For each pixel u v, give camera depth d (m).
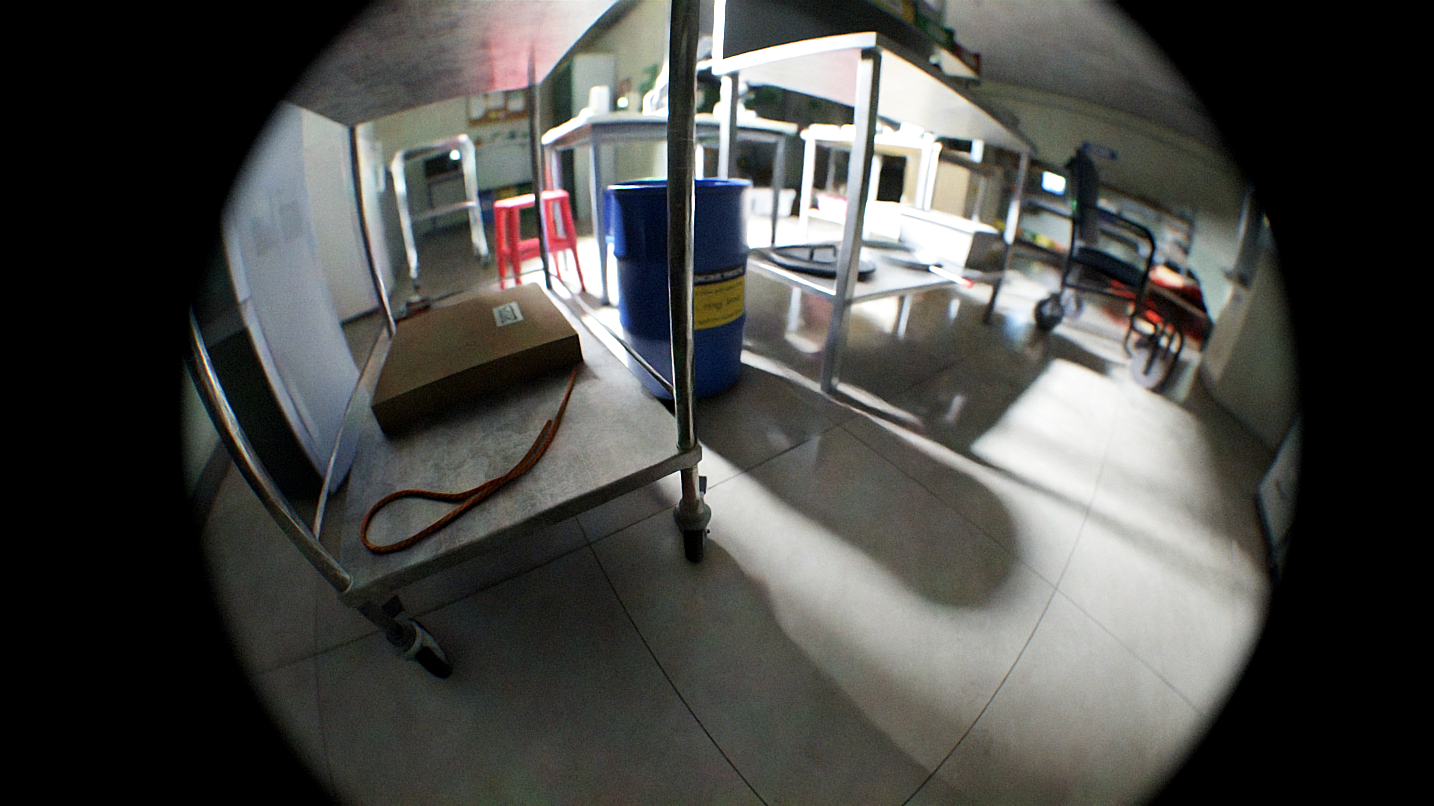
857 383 1.073
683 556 0.615
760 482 0.758
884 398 1.019
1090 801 0.219
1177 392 1.290
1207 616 0.383
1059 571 0.568
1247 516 0.571
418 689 0.357
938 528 0.670
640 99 2.615
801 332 1.328
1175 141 2.241
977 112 0.795
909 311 1.599
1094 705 0.346
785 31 0.843
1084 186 1.213
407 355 0.525
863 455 0.832
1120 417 1.026
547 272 0.881
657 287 0.779
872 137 0.646
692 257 0.327
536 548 0.598
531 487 0.385
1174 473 0.777
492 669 0.417
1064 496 0.727
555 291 0.895
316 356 0.548
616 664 0.459
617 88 2.922
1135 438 0.925
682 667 0.465
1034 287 2.487
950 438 0.891
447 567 0.312
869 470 0.795
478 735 0.334
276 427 0.444
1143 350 1.211
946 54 0.932
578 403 0.512
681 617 0.528
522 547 0.596
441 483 0.374
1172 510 0.656
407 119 2.864
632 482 0.416
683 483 0.485
